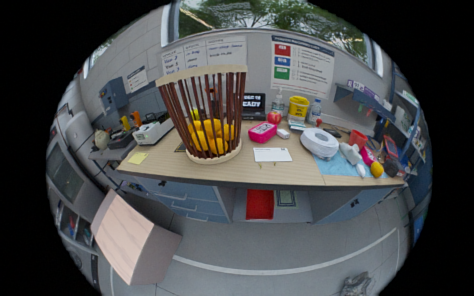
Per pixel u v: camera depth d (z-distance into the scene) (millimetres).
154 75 508
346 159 382
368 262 396
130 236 492
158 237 618
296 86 530
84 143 545
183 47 346
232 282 629
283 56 389
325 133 419
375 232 637
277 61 424
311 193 981
